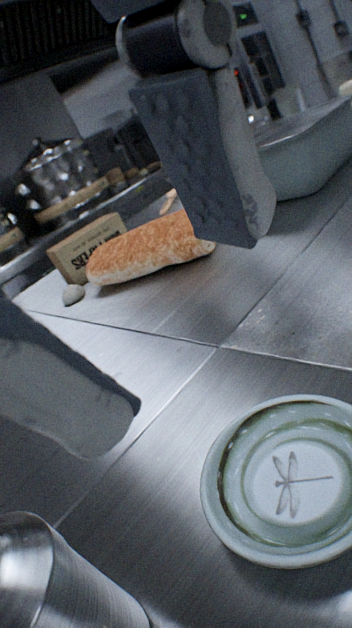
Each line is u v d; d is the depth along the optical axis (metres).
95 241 0.735
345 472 0.168
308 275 0.359
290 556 0.135
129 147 3.153
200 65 0.050
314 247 0.404
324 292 0.321
